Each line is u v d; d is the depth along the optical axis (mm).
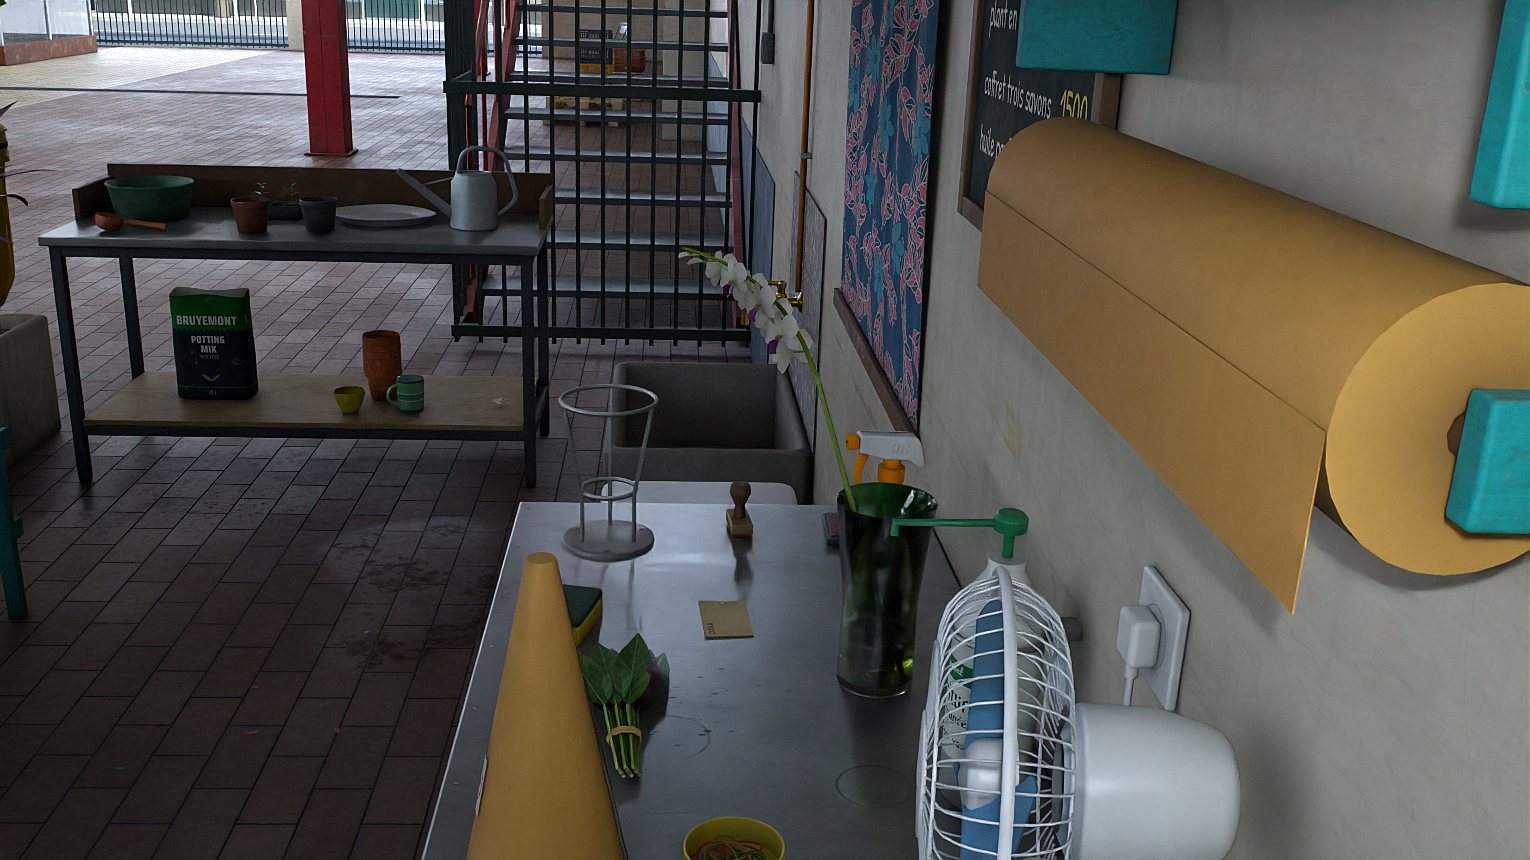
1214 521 604
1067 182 872
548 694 1052
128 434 4300
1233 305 600
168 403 4461
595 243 6602
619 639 1591
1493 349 497
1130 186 783
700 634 1611
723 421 4303
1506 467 469
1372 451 507
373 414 4435
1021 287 939
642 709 1425
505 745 1067
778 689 1495
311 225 4254
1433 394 501
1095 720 834
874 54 2498
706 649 1576
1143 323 698
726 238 5935
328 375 4827
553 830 1068
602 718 1422
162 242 4094
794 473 3514
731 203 6855
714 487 2629
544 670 1048
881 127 2350
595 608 1618
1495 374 500
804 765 1353
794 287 4040
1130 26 1038
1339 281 540
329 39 11376
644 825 1247
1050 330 867
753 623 1644
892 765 1359
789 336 1426
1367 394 499
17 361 4472
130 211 4297
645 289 6470
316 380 4765
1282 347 548
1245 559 571
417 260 4187
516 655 1053
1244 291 596
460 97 5930
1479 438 470
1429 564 524
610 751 1363
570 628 1063
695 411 4286
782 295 3796
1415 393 500
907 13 2106
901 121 2155
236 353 4465
